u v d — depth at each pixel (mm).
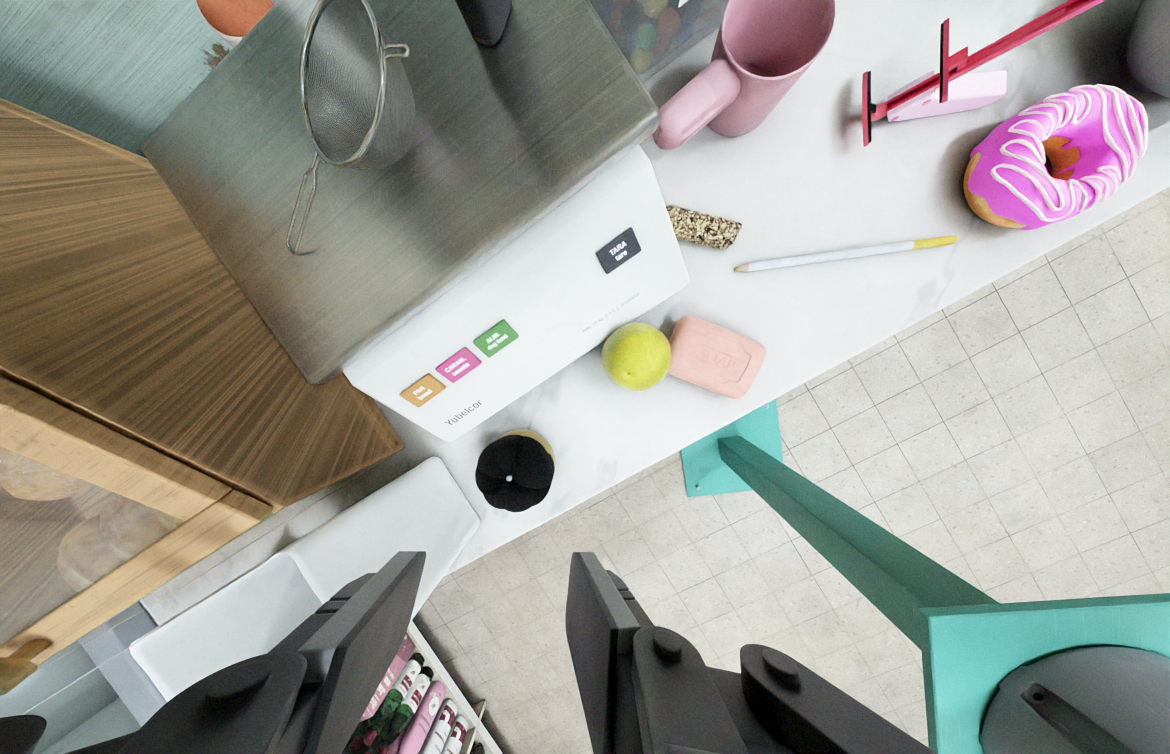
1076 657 269
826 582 1139
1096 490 1014
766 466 832
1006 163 202
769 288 251
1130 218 923
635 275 209
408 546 217
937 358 1018
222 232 181
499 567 1269
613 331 232
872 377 1044
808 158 238
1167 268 927
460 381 224
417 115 162
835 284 246
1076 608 273
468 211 165
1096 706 248
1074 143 203
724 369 236
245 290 184
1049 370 989
